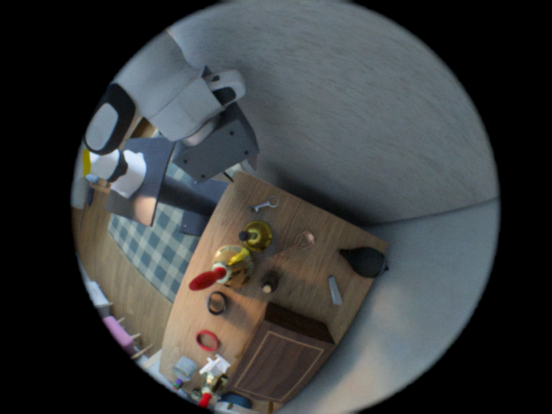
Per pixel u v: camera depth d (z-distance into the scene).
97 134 0.099
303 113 0.242
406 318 0.250
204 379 0.317
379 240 0.435
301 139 0.316
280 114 0.269
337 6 0.066
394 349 0.221
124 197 0.499
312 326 0.350
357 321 0.405
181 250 1.248
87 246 1.205
